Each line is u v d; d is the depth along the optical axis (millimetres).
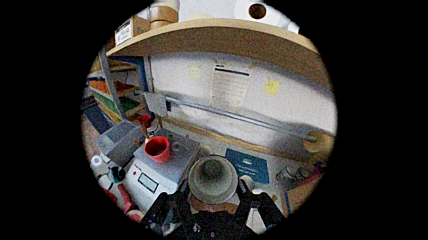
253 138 546
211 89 458
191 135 629
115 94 393
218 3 204
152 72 518
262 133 499
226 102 472
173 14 147
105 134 297
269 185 341
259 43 132
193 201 269
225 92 442
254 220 206
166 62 446
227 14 227
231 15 226
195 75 441
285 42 89
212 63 379
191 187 99
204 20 102
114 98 394
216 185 132
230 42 170
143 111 849
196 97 520
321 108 271
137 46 198
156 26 151
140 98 739
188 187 100
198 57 381
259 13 103
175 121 666
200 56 376
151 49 269
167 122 716
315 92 256
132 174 277
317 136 244
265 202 56
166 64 453
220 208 251
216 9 223
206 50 296
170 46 248
